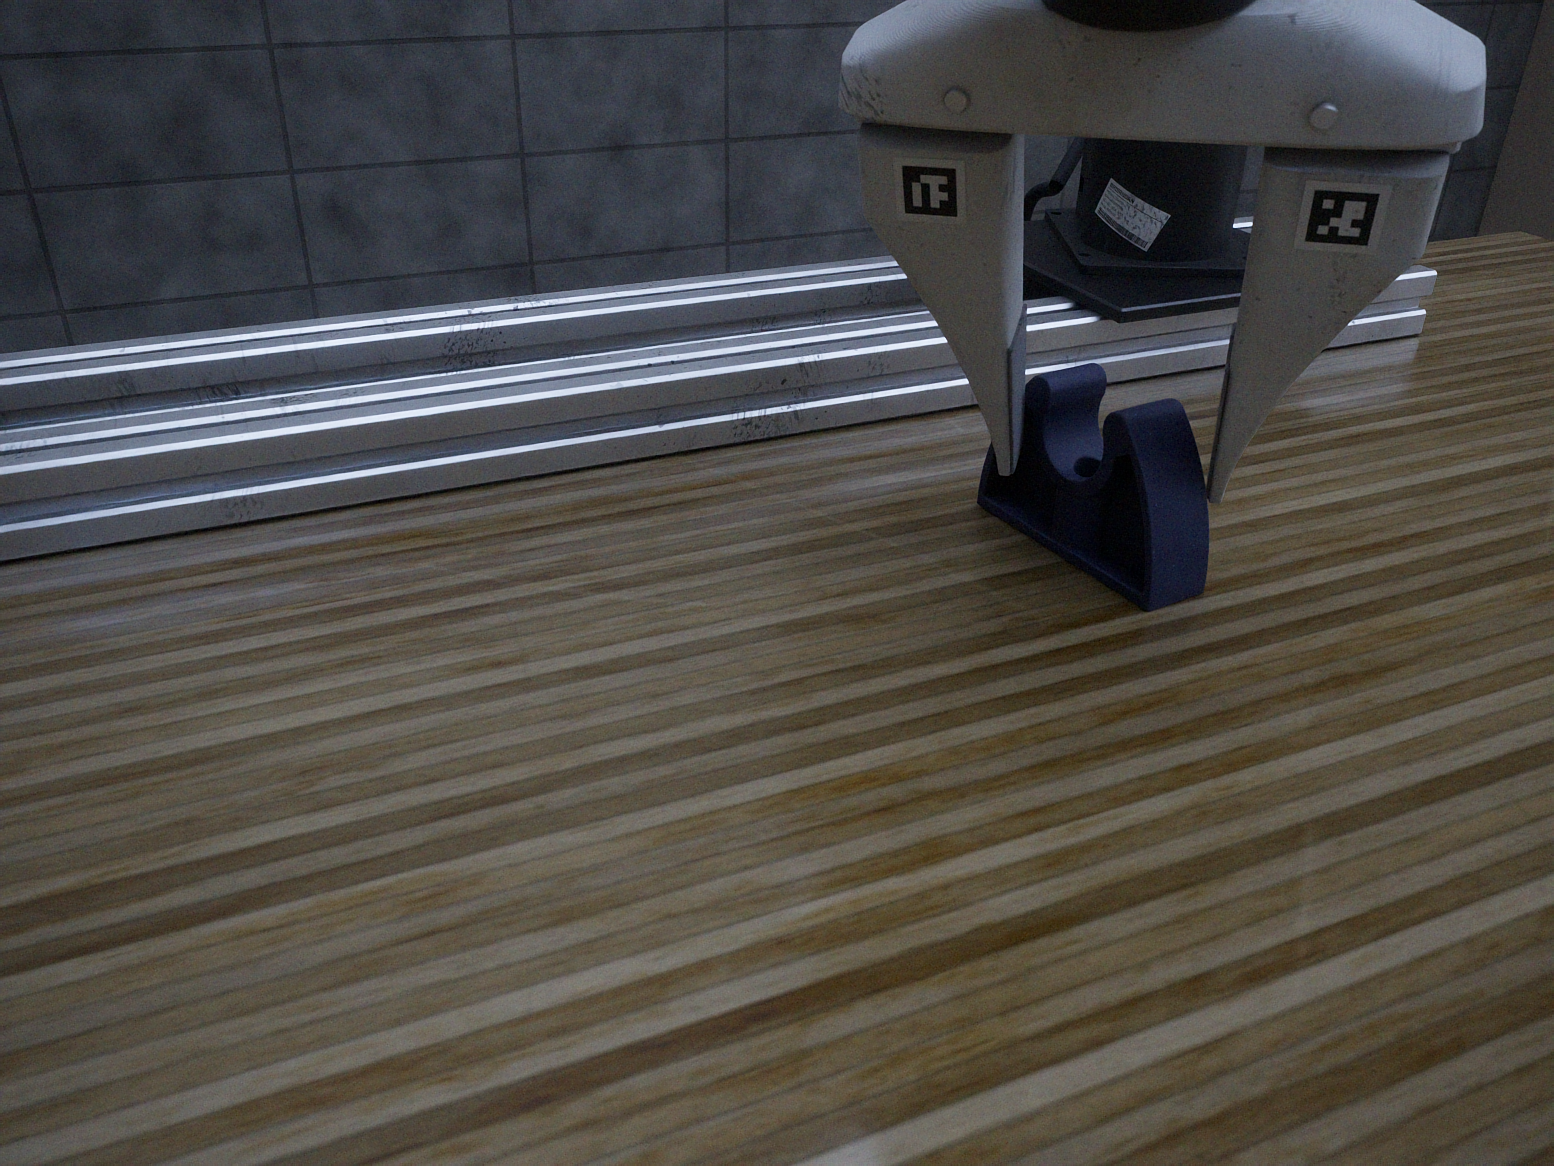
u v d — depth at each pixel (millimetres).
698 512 418
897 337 478
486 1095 223
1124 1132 219
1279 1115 223
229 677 332
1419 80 262
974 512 422
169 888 266
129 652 341
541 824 285
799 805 292
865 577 383
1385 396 518
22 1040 232
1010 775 303
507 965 249
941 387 488
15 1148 213
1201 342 534
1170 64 273
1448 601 377
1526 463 464
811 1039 235
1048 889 270
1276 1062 232
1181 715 325
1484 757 312
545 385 431
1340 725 323
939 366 484
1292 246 298
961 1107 223
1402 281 562
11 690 325
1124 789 299
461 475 426
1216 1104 224
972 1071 230
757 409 462
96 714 317
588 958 251
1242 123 277
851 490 434
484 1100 223
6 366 441
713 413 458
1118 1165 214
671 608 366
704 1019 239
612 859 276
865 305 549
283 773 299
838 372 466
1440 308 620
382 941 254
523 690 330
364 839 280
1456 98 263
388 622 357
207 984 244
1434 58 262
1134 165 523
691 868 274
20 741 307
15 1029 234
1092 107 285
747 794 295
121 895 264
